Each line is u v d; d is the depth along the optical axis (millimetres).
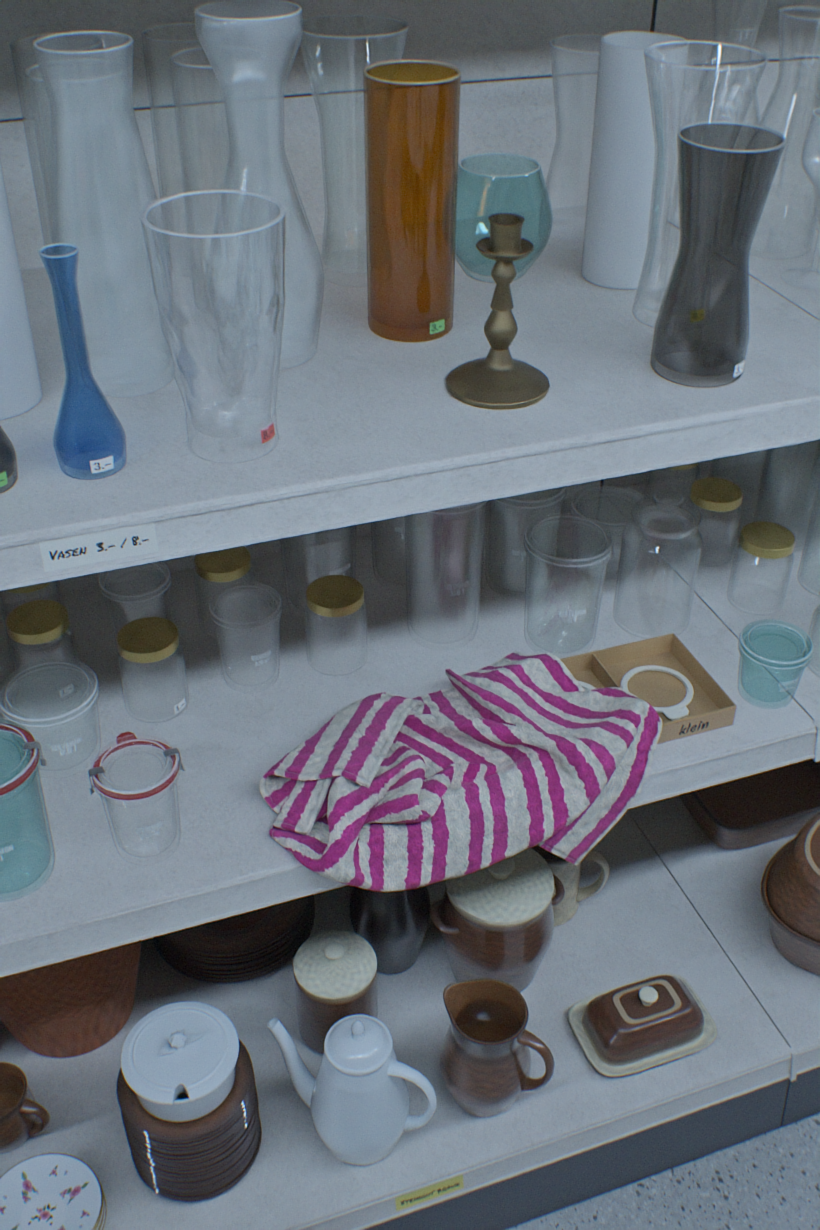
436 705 1466
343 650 1555
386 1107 1454
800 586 1681
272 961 1721
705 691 1492
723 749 1416
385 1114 1457
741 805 2022
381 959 1718
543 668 1484
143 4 1277
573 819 1342
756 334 1266
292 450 1057
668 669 1518
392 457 1049
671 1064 1642
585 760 1338
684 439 1121
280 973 1753
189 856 1275
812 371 1197
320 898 1865
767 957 1785
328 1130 1470
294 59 1362
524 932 1627
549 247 1462
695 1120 1648
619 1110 1586
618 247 1329
